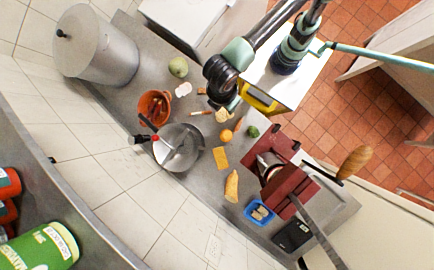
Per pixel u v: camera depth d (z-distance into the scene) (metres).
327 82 1.321
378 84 1.224
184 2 0.674
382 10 1.120
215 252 0.465
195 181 0.753
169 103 0.665
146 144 0.731
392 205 0.538
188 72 0.688
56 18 0.537
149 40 0.704
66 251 0.117
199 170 0.741
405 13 0.784
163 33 0.860
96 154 0.467
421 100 0.993
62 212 0.135
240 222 0.720
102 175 0.419
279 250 0.718
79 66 0.495
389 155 1.279
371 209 0.598
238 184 0.713
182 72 0.635
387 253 0.440
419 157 1.217
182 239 0.435
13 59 0.482
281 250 0.716
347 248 0.574
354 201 0.616
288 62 0.580
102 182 0.400
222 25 0.782
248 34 0.177
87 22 0.457
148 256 0.323
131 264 0.124
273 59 0.651
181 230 0.463
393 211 0.512
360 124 1.306
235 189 0.661
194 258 0.402
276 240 0.695
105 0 0.648
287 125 1.450
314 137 1.413
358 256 0.515
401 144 1.243
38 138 0.345
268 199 0.327
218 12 0.661
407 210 0.474
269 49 0.688
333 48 0.440
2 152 0.150
